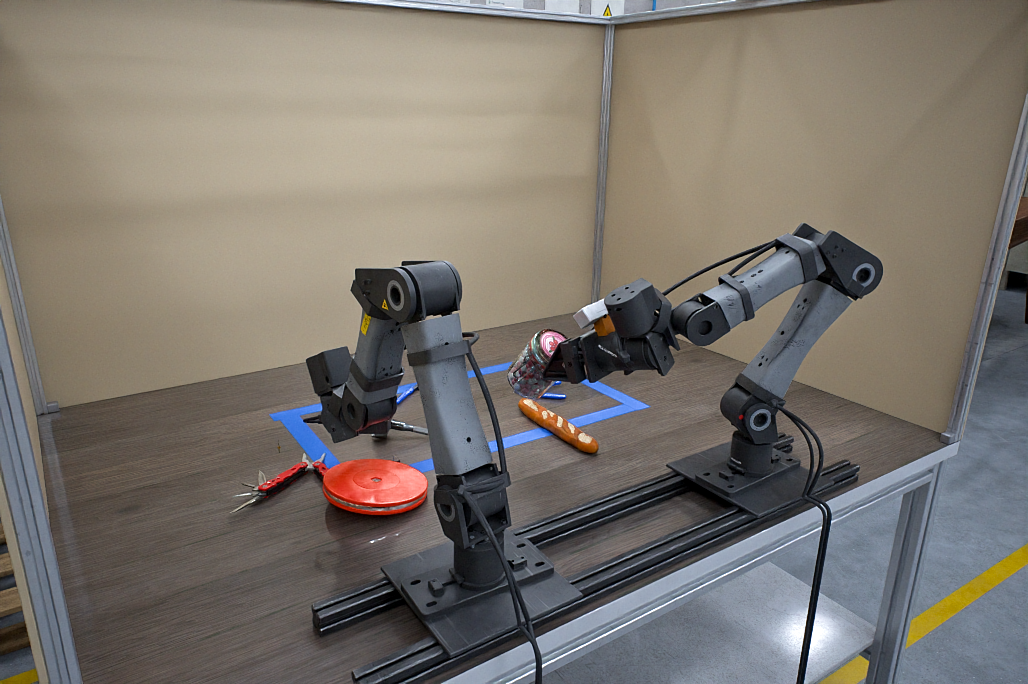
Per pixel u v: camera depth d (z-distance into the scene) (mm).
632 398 1590
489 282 2022
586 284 2226
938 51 1334
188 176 1524
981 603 2076
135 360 1566
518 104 1916
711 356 1860
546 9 5008
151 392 1594
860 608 2043
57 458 1305
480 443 893
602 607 939
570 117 2021
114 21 1383
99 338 1516
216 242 1590
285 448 1347
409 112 1754
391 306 876
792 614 1662
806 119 1569
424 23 1715
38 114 1358
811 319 1106
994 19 1256
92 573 995
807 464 1313
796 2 1530
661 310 1048
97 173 1433
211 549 1048
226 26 1487
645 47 1918
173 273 1559
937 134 1358
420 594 885
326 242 1728
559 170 2050
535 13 1853
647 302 1043
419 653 821
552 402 1565
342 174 1704
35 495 530
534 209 2039
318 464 1255
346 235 1751
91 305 1491
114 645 867
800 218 1621
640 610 1021
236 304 1651
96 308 1497
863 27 1438
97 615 916
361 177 1732
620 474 1268
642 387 1653
